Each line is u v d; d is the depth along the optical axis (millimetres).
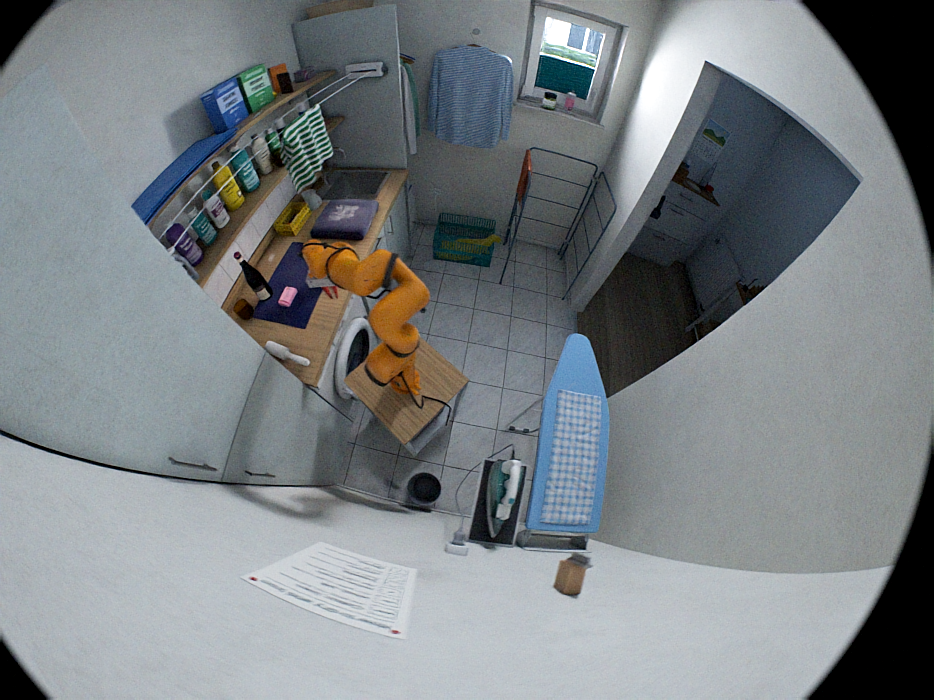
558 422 1000
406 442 1136
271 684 95
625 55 840
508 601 372
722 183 1510
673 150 858
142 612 90
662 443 848
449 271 2428
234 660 103
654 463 861
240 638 134
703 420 657
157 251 364
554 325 2204
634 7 509
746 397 487
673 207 1852
